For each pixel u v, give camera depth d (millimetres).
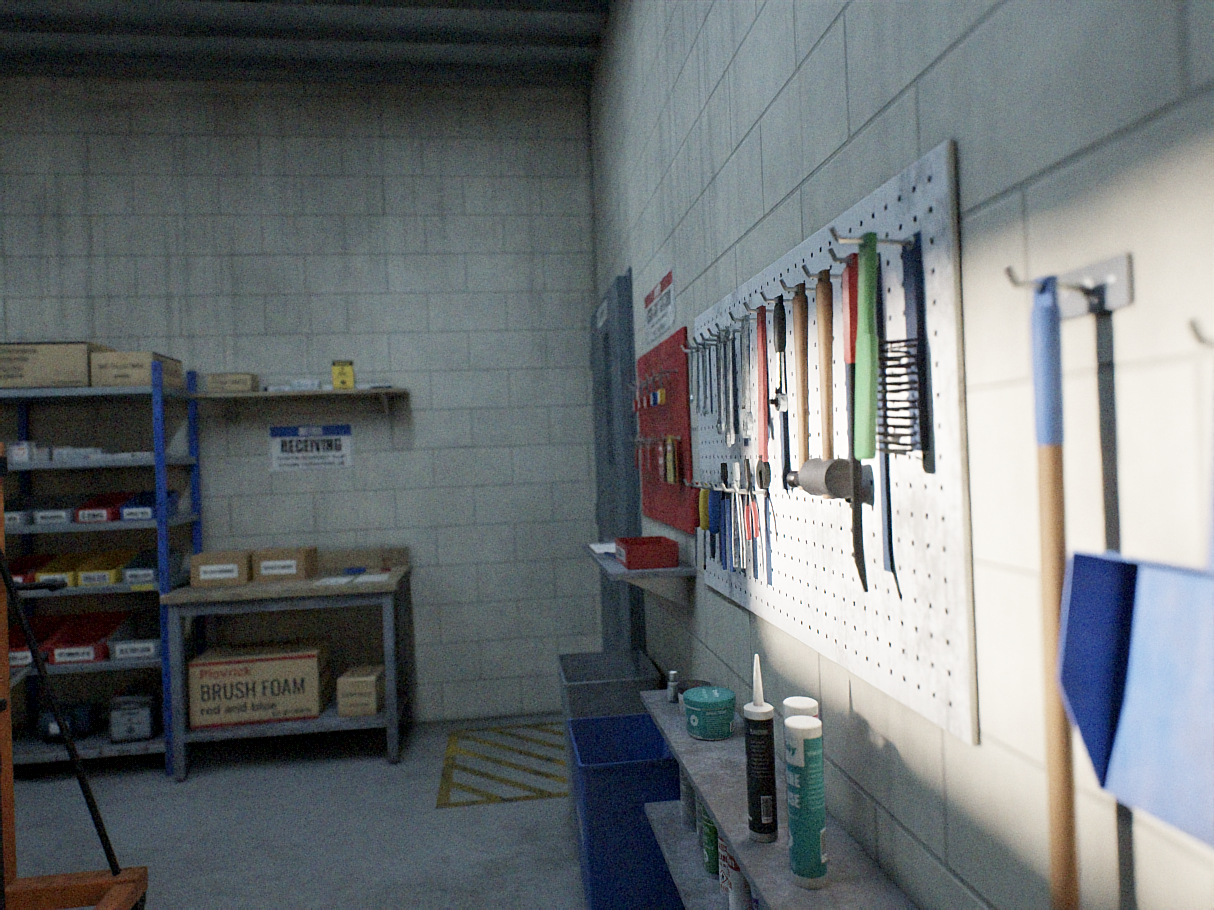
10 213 3980
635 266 3154
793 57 1463
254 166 4129
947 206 967
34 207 3994
